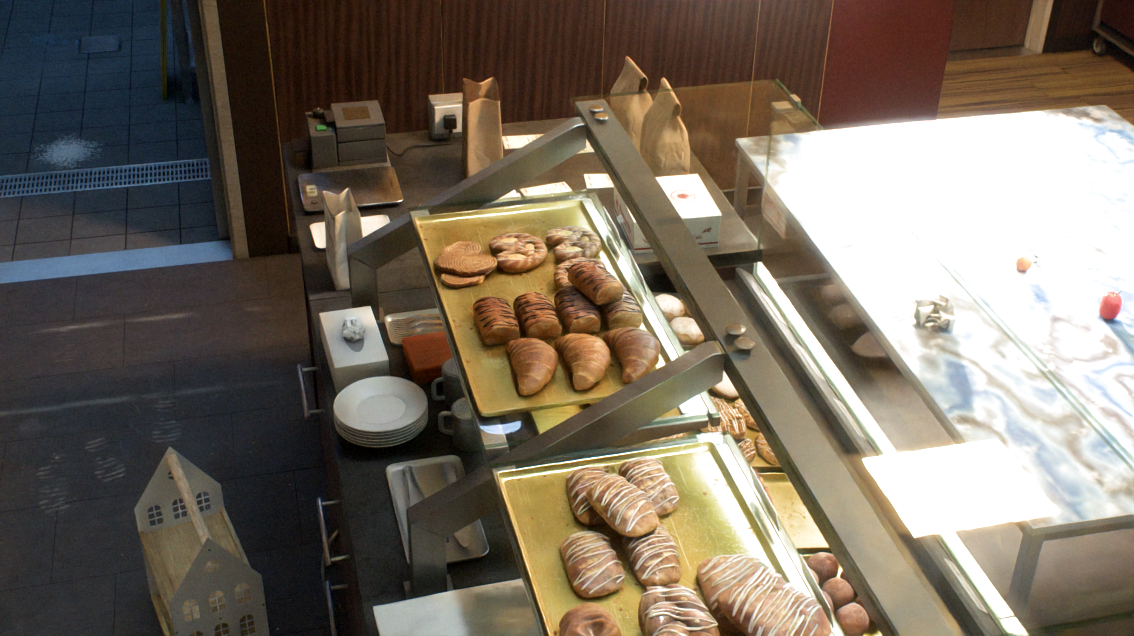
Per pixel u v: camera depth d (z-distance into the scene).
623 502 2.115
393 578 2.477
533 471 2.272
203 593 3.296
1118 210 4.072
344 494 2.667
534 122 4.097
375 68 4.948
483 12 4.938
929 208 4.064
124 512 4.007
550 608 2.018
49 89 6.466
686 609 1.940
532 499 2.220
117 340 4.744
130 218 5.459
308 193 3.656
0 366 4.603
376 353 2.947
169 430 4.331
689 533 2.160
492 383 2.485
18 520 3.971
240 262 5.195
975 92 6.651
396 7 4.849
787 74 5.378
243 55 4.810
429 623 2.323
